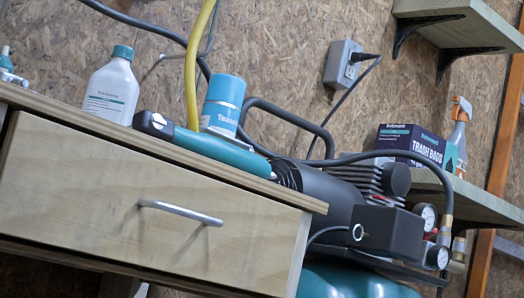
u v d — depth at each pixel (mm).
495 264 2613
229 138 1187
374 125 2121
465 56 2295
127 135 987
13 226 880
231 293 1164
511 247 2579
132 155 991
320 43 1955
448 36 2229
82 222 943
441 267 1462
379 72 2129
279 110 1742
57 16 1437
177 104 1641
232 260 1119
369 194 1659
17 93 880
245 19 1771
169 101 1626
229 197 1111
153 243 1019
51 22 1429
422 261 1460
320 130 1842
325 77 1955
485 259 2453
